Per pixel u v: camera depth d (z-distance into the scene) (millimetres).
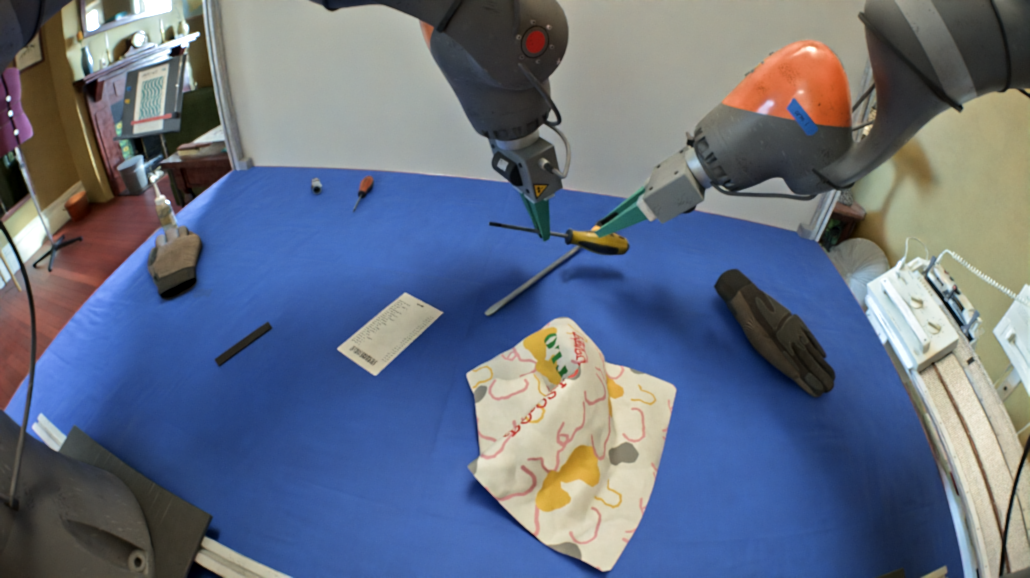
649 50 675
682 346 548
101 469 268
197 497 325
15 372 1052
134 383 417
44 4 94
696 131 423
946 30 139
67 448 281
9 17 67
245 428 403
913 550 263
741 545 326
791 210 820
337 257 662
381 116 842
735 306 562
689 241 764
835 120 297
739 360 529
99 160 2244
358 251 677
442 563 320
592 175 865
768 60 331
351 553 317
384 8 685
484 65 323
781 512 349
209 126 1706
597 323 576
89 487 209
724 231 809
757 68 347
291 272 625
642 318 588
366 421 434
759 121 348
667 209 472
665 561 322
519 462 360
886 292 765
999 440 356
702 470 400
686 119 748
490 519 359
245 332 517
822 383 468
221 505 326
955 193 858
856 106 333
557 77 742
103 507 210
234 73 791
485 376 477
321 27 716
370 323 550
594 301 612
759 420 449
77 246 1927
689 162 448
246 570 263
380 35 724
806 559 299
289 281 608
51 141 1840
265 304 564
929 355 591
